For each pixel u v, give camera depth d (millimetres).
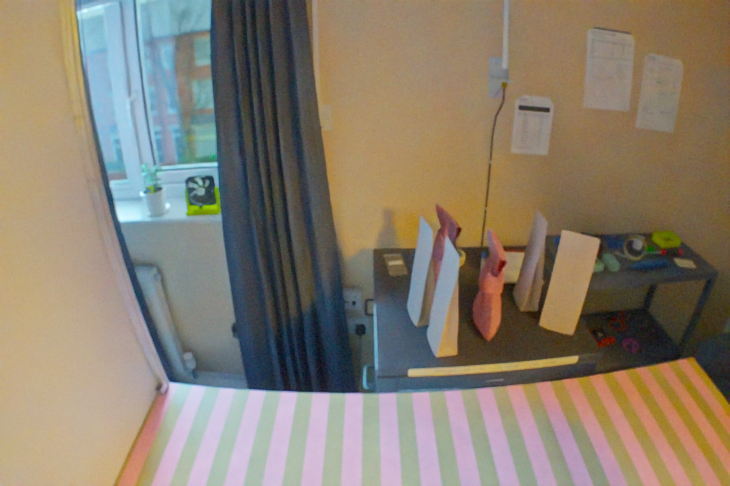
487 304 1002
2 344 373
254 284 1506
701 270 1180
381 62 1243
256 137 1236
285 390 1725
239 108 1208
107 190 1311
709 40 1124
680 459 548
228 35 1084
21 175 422
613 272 1215
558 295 976
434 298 986
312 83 1161
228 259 1435
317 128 1222
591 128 1317
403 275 1289
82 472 481
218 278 1609
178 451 645
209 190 1461
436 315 957
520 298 1105
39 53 428
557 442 647
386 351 974
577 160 1373
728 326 1746
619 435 633
